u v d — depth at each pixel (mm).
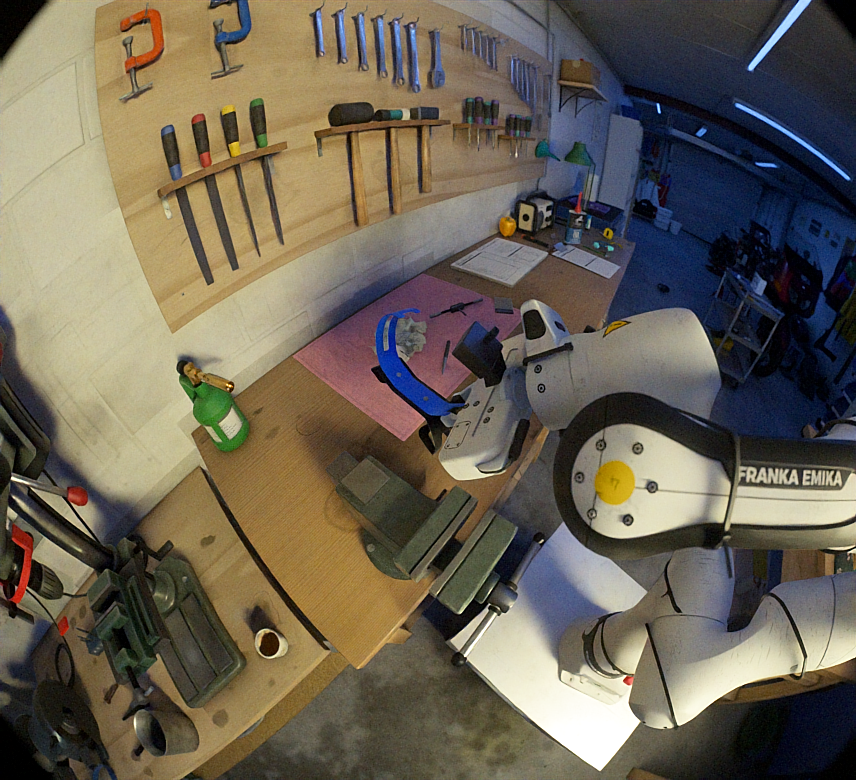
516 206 1429
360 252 896
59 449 319
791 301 1431
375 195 785
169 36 164
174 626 372
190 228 410
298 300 792
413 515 399
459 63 713
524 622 523
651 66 1439
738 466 103
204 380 489
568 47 1163
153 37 134
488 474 286
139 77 178
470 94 832
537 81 1072
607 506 145
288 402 717
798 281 1318
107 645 188
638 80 2023
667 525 126
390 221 931
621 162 2638
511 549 1299
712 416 1753
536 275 1155
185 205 380
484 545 339
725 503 108
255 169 489
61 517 207
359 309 992
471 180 1088
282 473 583
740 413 1749
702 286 3335
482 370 318
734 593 801
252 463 596
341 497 441
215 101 333
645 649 233
